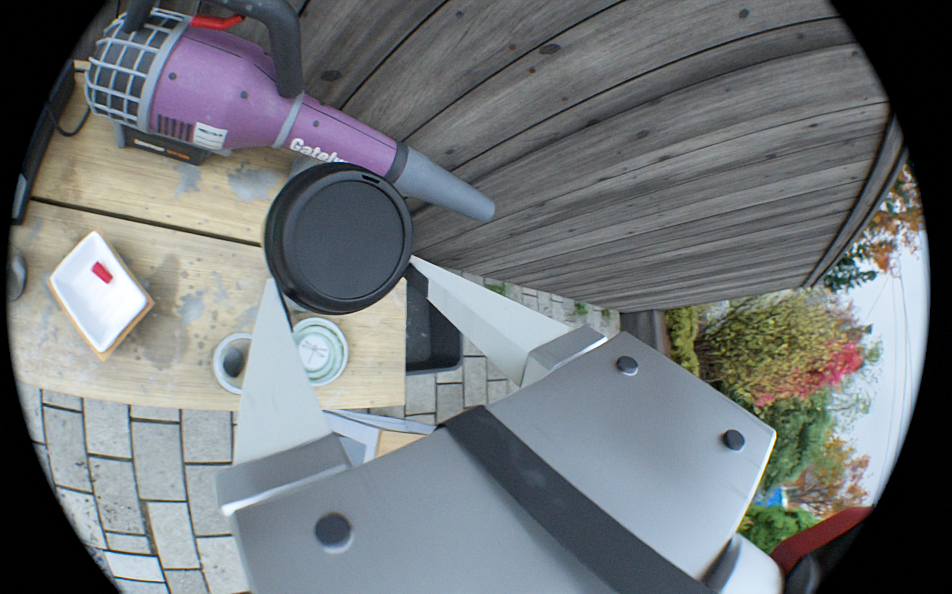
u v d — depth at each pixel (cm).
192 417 76.1
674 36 35.8
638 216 97.6
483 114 56.5
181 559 58.9
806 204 77.4
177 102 23.4
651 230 108.2
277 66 26.5
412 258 17.1
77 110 22.6
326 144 37.1
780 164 61.1
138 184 31.4
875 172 47.3
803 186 68.0
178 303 34.6
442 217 95.3
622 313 320.5
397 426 108.7
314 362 46.2
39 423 37.1
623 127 55.6
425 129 60.4
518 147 66.1
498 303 13.7
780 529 268.6
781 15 24.9
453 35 39.8
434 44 41.2
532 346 11.3
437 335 140.6
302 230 12.0
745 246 119.6
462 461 6.1
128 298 28.1
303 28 35.6
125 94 19.4
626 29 36.5
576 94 50.6
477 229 109.0
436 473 5.8
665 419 7.2
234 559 71.3
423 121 58.1
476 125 59.5
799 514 270.2
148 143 30.2
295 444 7.1
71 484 40.3
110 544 42.8
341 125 37.3
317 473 6.3
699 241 117.0
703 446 6.4
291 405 8.1
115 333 25.1
